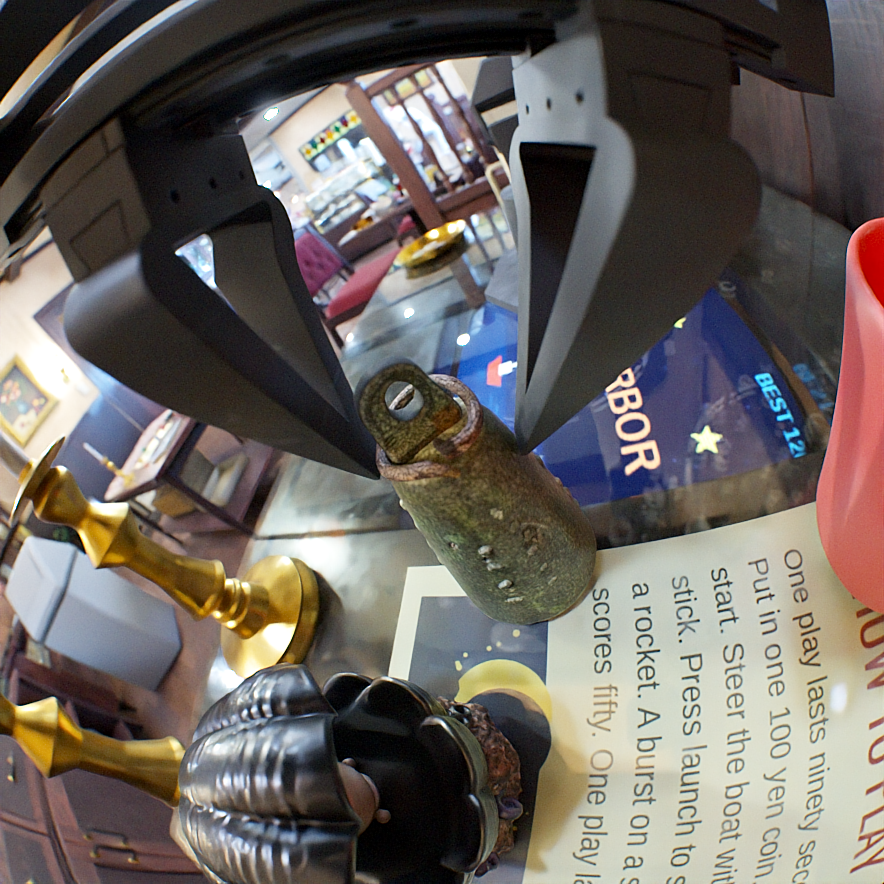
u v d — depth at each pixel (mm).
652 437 192
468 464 82
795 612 76
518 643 127
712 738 68
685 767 66
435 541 99
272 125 3782
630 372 229
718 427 172
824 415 123
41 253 1582
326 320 1719
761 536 99
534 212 59
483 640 134
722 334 207
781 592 83
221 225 60
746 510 109
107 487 2162
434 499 84
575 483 203
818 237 155
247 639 166
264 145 4172
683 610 102
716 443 168
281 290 65
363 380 76
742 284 185
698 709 77
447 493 83
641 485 180
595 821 67
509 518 91
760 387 169
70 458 1890
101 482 2119
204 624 1212
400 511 210
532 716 104
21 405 1510
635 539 130
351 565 198
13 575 690
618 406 218
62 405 1870
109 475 2198
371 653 154
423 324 359
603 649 109
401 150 943
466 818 54
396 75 740
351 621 172
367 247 4253
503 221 482
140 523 2312
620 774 76
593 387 62
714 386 188
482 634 136
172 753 88
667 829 53
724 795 51
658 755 74
